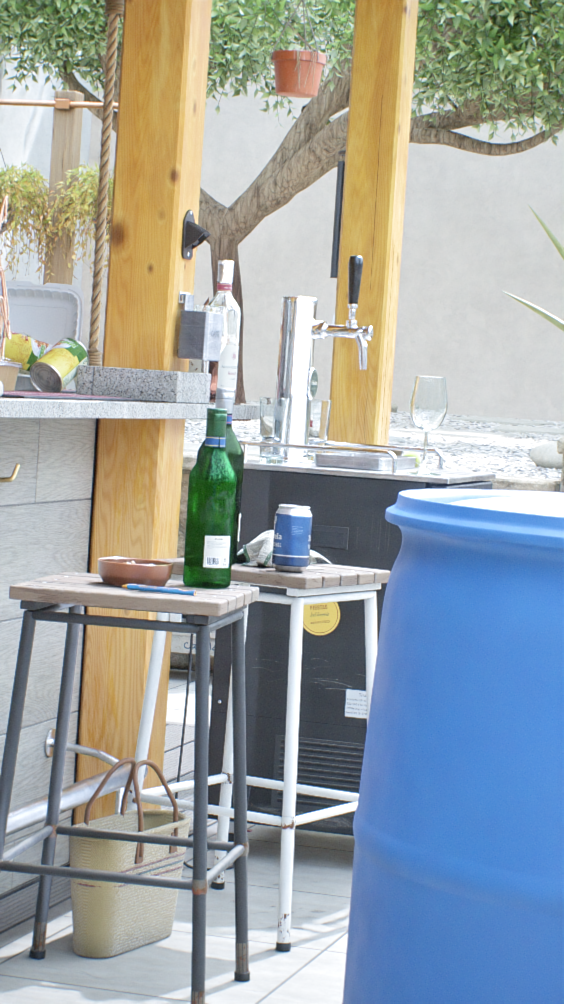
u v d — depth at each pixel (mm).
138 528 4814
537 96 10223
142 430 4806
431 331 13066
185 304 4822
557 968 1675
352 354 6488
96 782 4506
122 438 4818
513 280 12935
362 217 6470
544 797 1683
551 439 11170
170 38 4768
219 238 11312
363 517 4923
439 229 13039
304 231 13247
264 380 13333
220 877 4704
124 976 3989
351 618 4936
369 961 1821
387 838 1800
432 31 9818
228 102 13346
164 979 3986
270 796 4994
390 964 1788
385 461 5019
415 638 1792
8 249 12349
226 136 13355
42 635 4638
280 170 11130
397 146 6448
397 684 1813
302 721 4971
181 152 4775
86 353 4838
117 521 4826
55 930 4280
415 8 6524
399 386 13123
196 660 3680
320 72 5733
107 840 4059
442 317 13047
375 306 6467
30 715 4610
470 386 13015
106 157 5767
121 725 4835
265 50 11085
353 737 4942
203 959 3665
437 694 1759
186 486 8113
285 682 4979
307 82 5704
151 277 4792
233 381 5107
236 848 3946
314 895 4713
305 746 4969
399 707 1805
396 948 1781
